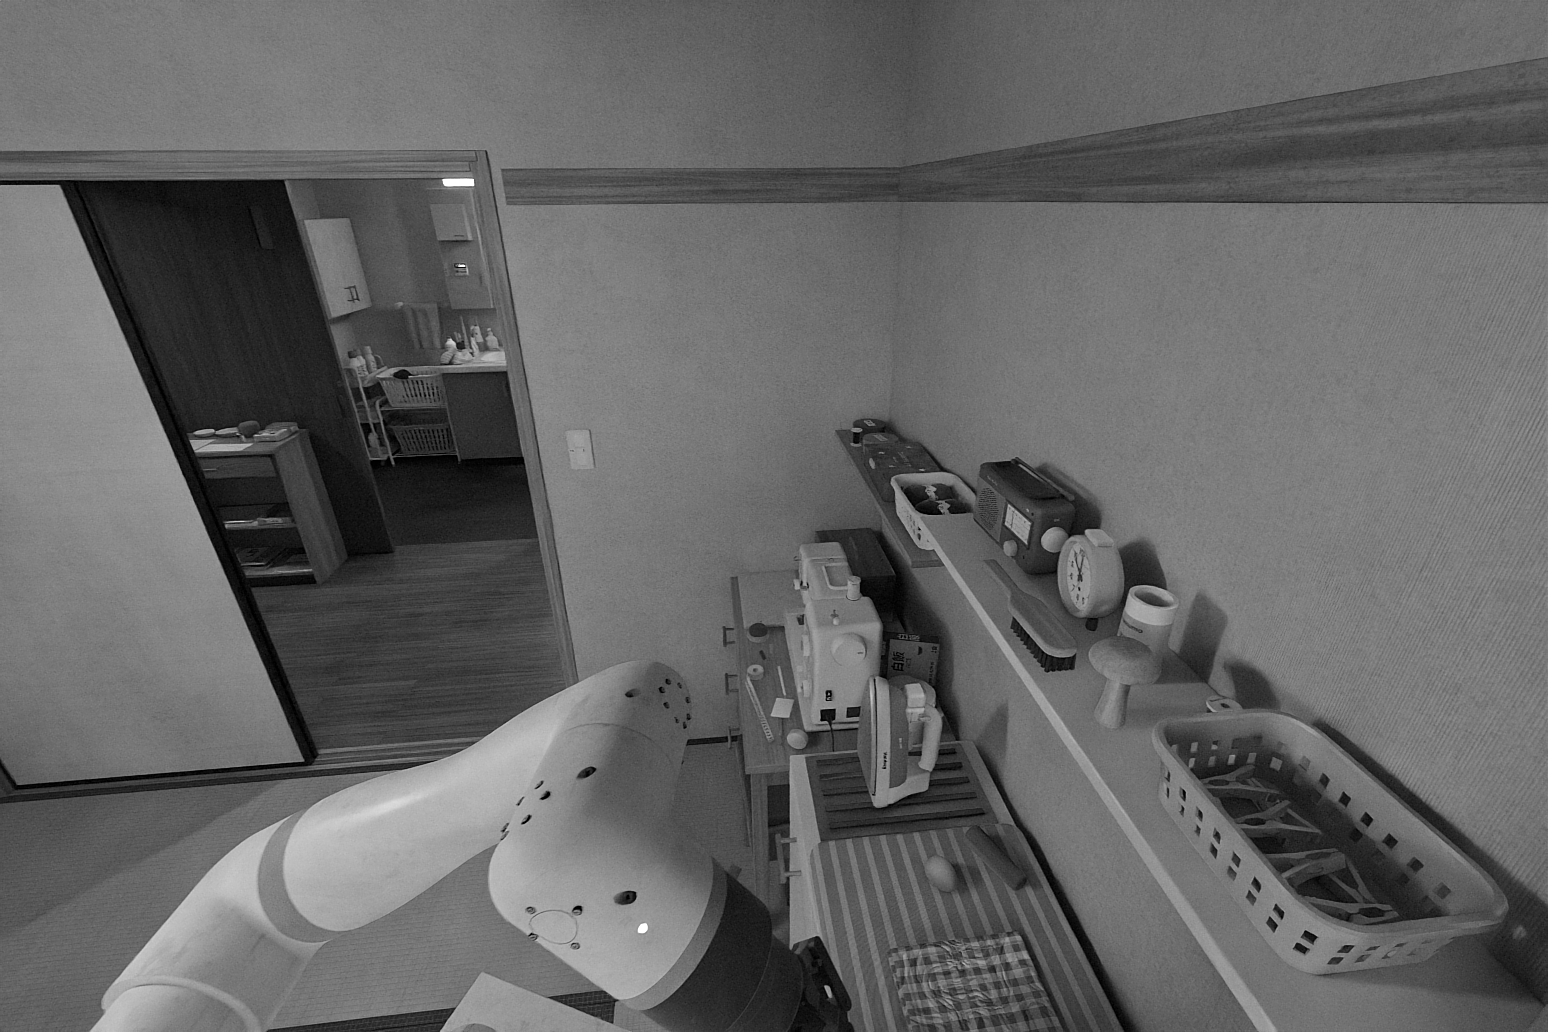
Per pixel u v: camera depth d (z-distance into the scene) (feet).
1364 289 1.765
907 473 4.906
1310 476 1.955
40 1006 5.435
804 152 5.504
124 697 7.096
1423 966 1.521
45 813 7.164
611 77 5.142
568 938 1.317
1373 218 1.732
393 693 8.878
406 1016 5.348
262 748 7.567
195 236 9.933
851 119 5.439
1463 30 1.508
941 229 4.857
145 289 10.159
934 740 4.004
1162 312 2.552
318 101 5.009
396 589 11.272
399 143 5.177
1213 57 2.236
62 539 6.301
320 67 4.924
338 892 1.873
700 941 1.402
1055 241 3.298
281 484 11.554
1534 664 1.438
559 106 5.186
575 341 5.952
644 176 5.397
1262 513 2.134
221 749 7.513
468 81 5.056
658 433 6.398
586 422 6.277
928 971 3.105
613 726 1.608
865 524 7.070
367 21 4.839
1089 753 2.112
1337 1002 1.454
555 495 6.556
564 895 1.292
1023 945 3.203
